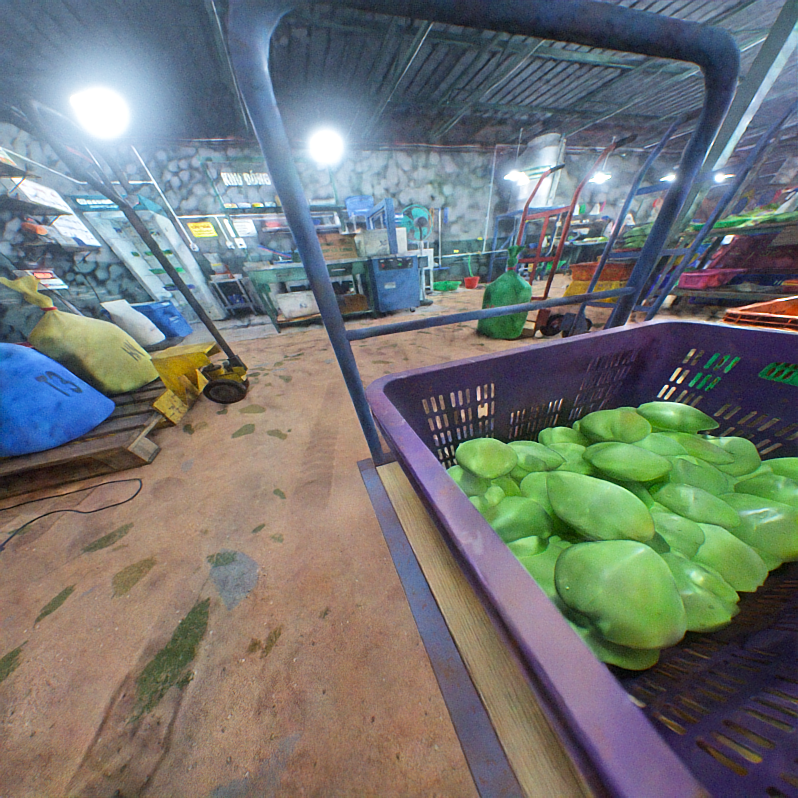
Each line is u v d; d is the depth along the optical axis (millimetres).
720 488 318
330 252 2391
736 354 379
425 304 3354
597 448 327
